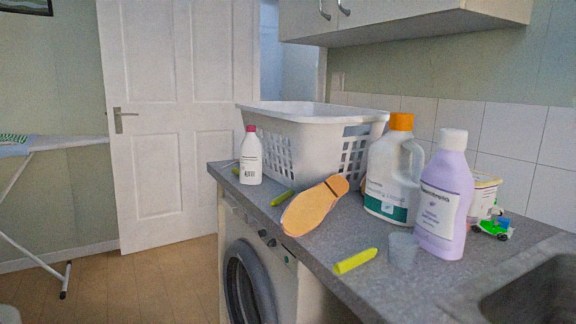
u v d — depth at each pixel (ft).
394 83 3.830
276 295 3.067
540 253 2.099
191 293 5.851
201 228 7.868
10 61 5.657
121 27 6.067
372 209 2.621
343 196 3.047
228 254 3.841
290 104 4.434
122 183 6.653
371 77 4.154
